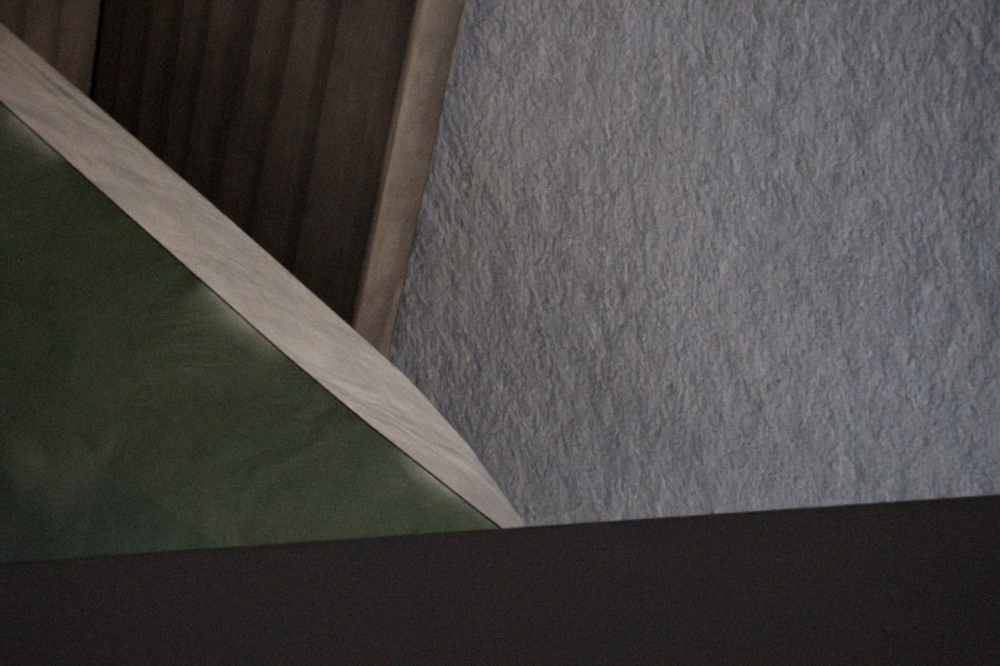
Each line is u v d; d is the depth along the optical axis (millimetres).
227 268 616
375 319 716
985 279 567
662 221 641
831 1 579
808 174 599
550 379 693
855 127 584
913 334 588
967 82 555
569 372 686
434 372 732
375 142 682
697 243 634
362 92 680
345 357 603
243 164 732
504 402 711
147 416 565
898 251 584
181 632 51
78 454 561
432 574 53
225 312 587
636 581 52
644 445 670
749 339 629
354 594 52
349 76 683
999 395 573
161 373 574
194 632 51
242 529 543
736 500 649
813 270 606
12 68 681
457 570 53
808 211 602
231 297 595
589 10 640
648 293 653
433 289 721
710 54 612
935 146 567
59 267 600
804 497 630
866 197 587
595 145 652
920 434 595
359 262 703
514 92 671
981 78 552
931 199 572
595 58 643
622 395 672
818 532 53
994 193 558
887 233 585
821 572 52
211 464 555
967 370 578
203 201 662
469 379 720
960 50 554
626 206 650
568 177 664
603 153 651
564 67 653
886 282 590
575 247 669
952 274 574
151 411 566
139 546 550
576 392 686
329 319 626
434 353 729
